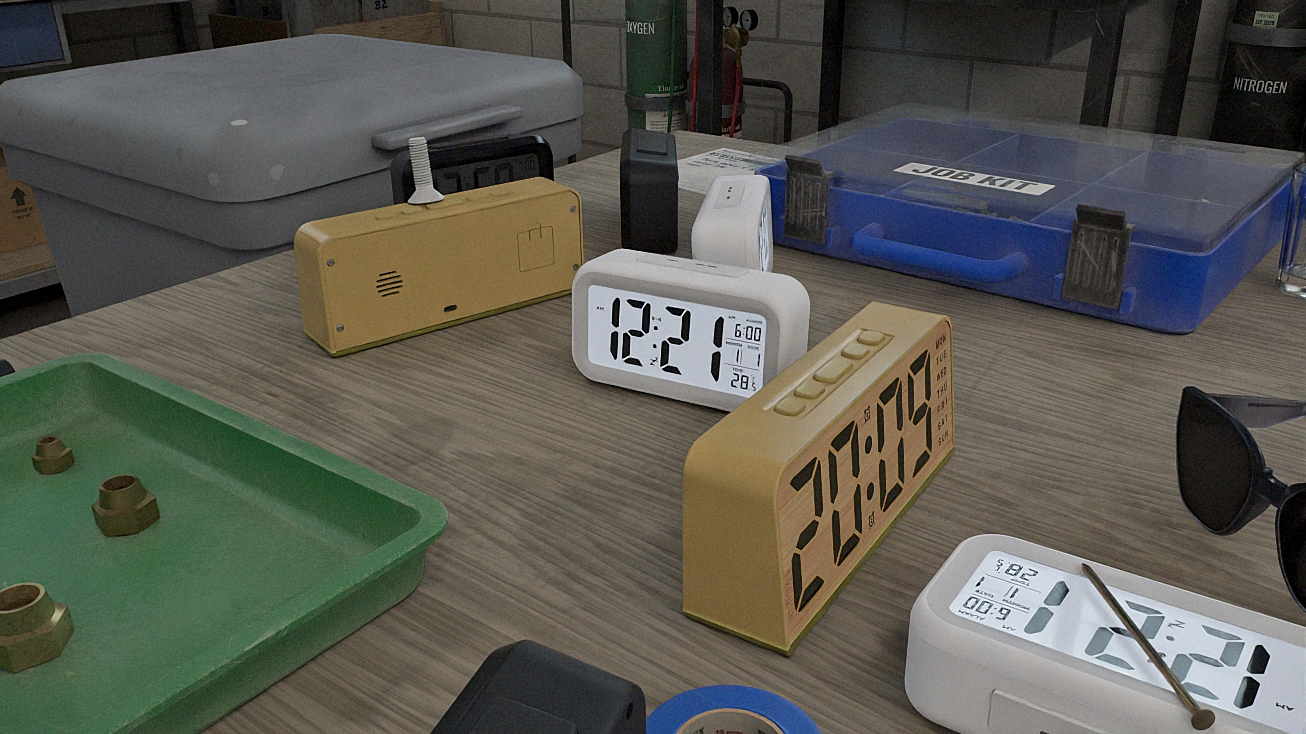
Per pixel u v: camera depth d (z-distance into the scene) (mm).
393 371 664
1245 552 480
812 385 456
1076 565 400
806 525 420
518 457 565
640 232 839
